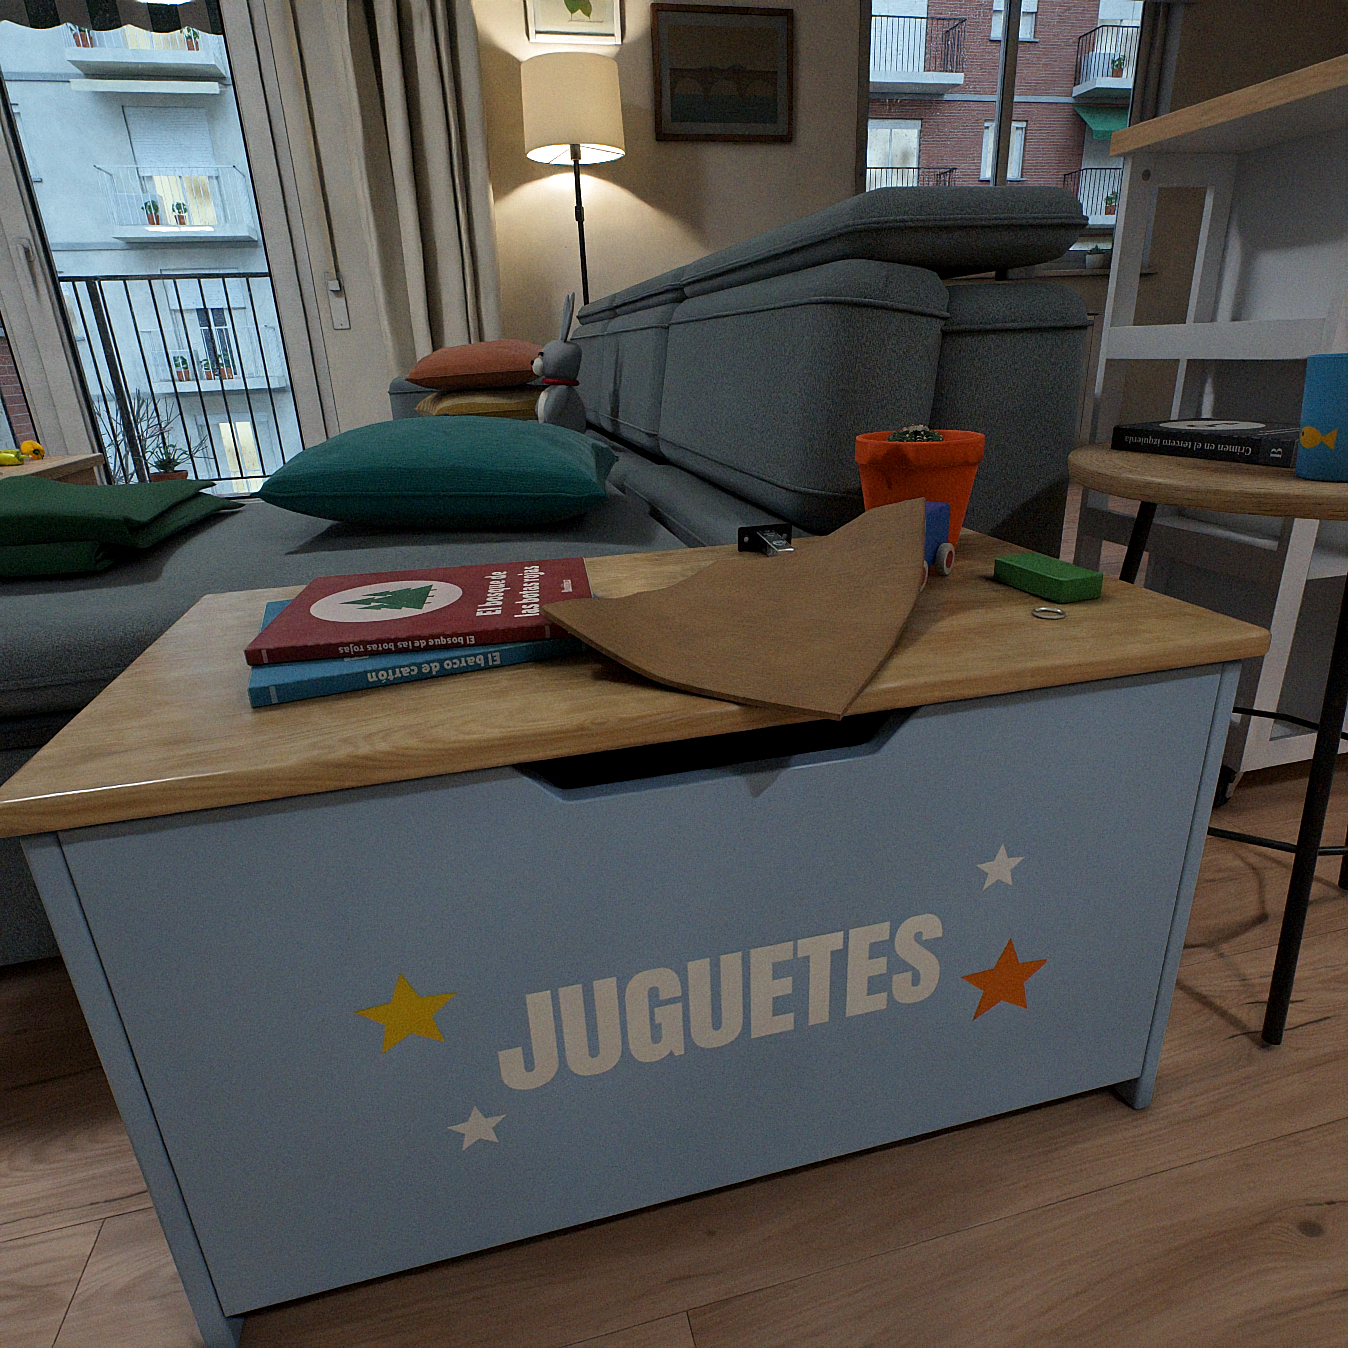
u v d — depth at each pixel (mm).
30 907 866
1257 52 3755
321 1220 560
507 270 3328
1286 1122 720
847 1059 628
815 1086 630
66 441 3147
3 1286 634
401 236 2997
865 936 591
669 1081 593
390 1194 567
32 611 848
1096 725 578
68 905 449
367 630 569
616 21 3119
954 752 556
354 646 552
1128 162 1192
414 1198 573
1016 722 560
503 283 3340
